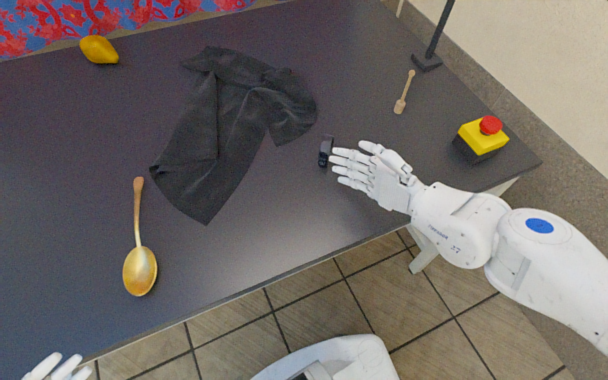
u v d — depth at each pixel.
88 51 0.766
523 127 1.007
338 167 0.617
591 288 0.342
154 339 1.181
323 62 0.849
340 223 0.611
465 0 1.042
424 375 1.154
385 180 0.538
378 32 0.926
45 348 0.486
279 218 0.612
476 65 1.081
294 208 0.624
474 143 0.665
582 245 0.372
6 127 0.698
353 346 0.845
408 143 0.719
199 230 0.593
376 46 0.893
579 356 1.113
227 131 0.713
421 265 1.238
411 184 0.504
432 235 0.473
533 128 0.979
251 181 0.652
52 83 0.771
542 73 0.907
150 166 0.640
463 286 1.324
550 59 0.876
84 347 0.489
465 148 0.692
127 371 1.126
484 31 1.020
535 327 1.247
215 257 0.568
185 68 0.817
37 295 0.524
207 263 0.562
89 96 0.754
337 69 0.837
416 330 1.231
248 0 0.953
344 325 1.230
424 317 1.256
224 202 0.623
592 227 0.924
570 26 0.809
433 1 1.156
